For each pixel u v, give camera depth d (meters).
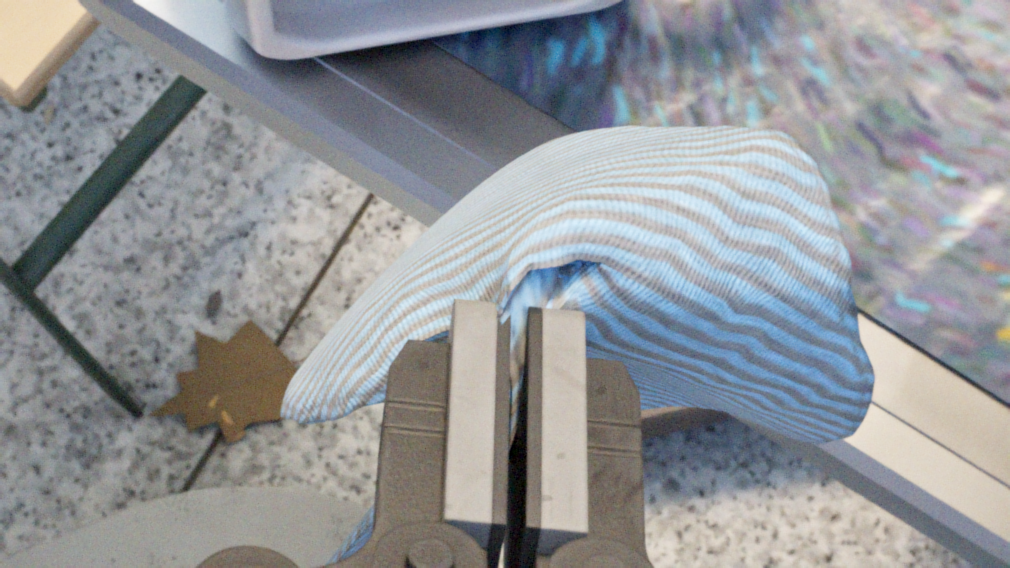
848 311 0.280
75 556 0.825
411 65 0.427
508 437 0.258
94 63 1.192
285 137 0.441
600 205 0.264
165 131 1.053
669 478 1.151
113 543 0.827
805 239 0.273
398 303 0.277
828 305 0.278
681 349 0.275
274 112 0.429
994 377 0.416
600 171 0.275
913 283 0.420
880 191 0.424
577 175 0.276
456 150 0.424
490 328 0.256
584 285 0.264
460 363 0.251
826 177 0.424
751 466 1.155
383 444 0.245
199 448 1.142
